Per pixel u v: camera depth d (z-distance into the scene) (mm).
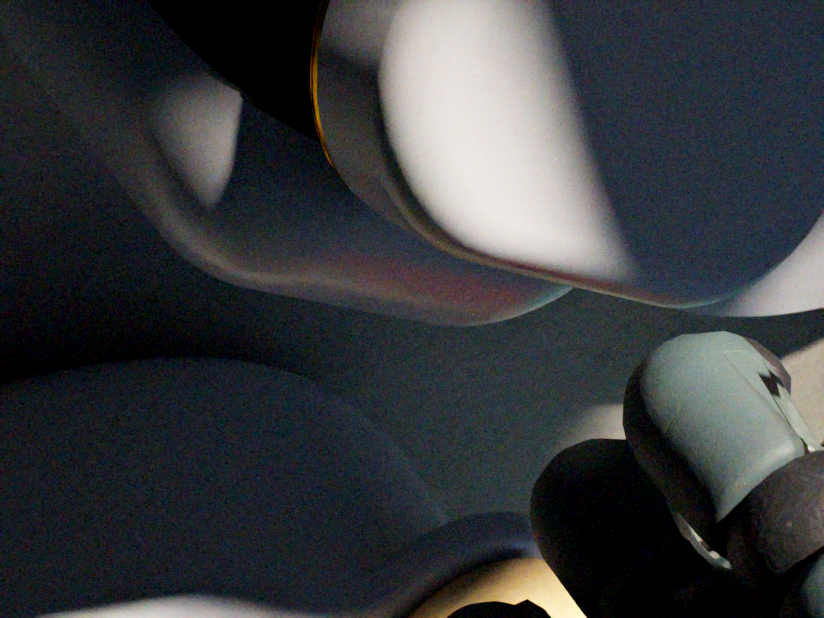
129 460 293
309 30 269
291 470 303
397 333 364
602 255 187
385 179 171
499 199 174
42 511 284
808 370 450
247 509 291
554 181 178
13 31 222
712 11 182
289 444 309
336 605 281
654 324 404
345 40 169
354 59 169
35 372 324
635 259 190
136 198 203
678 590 154
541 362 394
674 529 158
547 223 180
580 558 160
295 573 283
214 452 299
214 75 187
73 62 205
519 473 423
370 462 321
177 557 280
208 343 339
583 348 398
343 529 297
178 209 194
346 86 170
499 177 173
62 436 295
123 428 298
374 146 170
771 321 425
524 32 168
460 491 417
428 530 316
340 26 170
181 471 294
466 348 378
